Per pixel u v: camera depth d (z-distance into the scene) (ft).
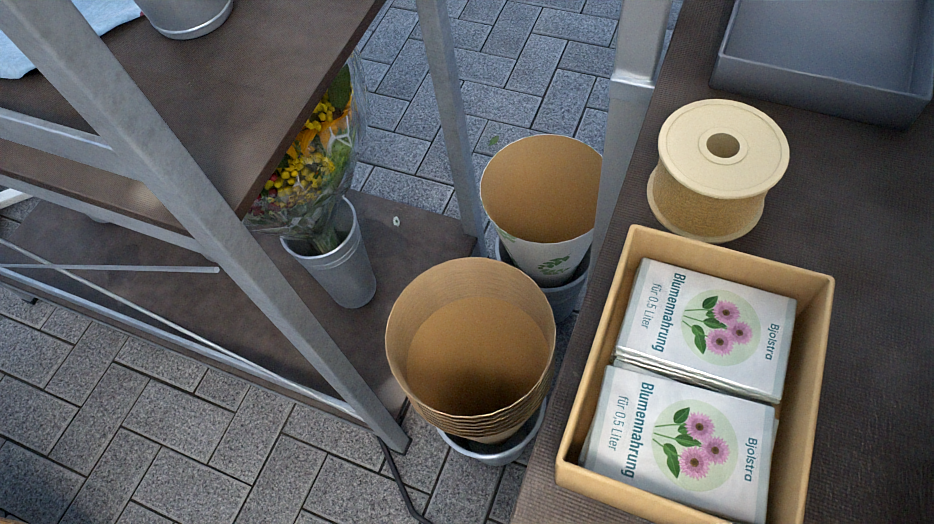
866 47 1.420
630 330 1.045
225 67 2.016
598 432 0.968
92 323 4.656
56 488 4.052
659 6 1.421
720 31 1.506
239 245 1.774
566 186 3.630
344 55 2.020
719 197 1.091
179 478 4.000
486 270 2.745
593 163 3.366
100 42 1.192
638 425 0.967
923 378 1.054
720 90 1.414
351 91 2.752
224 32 2.105
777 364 0.991
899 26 1.441
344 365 2.688
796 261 1.185
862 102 1.286
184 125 1.905
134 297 4.178
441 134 5.211
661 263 1.101
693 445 0.943
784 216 1.236
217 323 4.013
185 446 4.103
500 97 5.347
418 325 2.920
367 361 3.776
